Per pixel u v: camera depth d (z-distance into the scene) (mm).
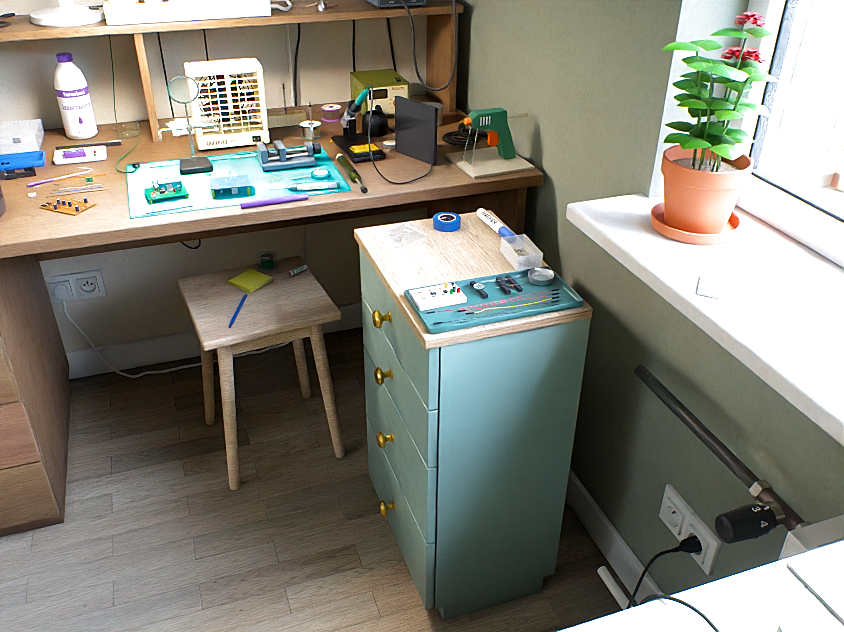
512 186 1687
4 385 1552
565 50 1566
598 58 1458
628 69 1373
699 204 1198
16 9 1812
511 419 1363
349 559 1748
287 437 2101
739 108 1128
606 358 1623
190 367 2375
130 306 2280
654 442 1503
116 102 1986
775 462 1188
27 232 1430
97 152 1785
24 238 1409
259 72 1750
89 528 1820
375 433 1735
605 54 1433
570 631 729
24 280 1834
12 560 1739
